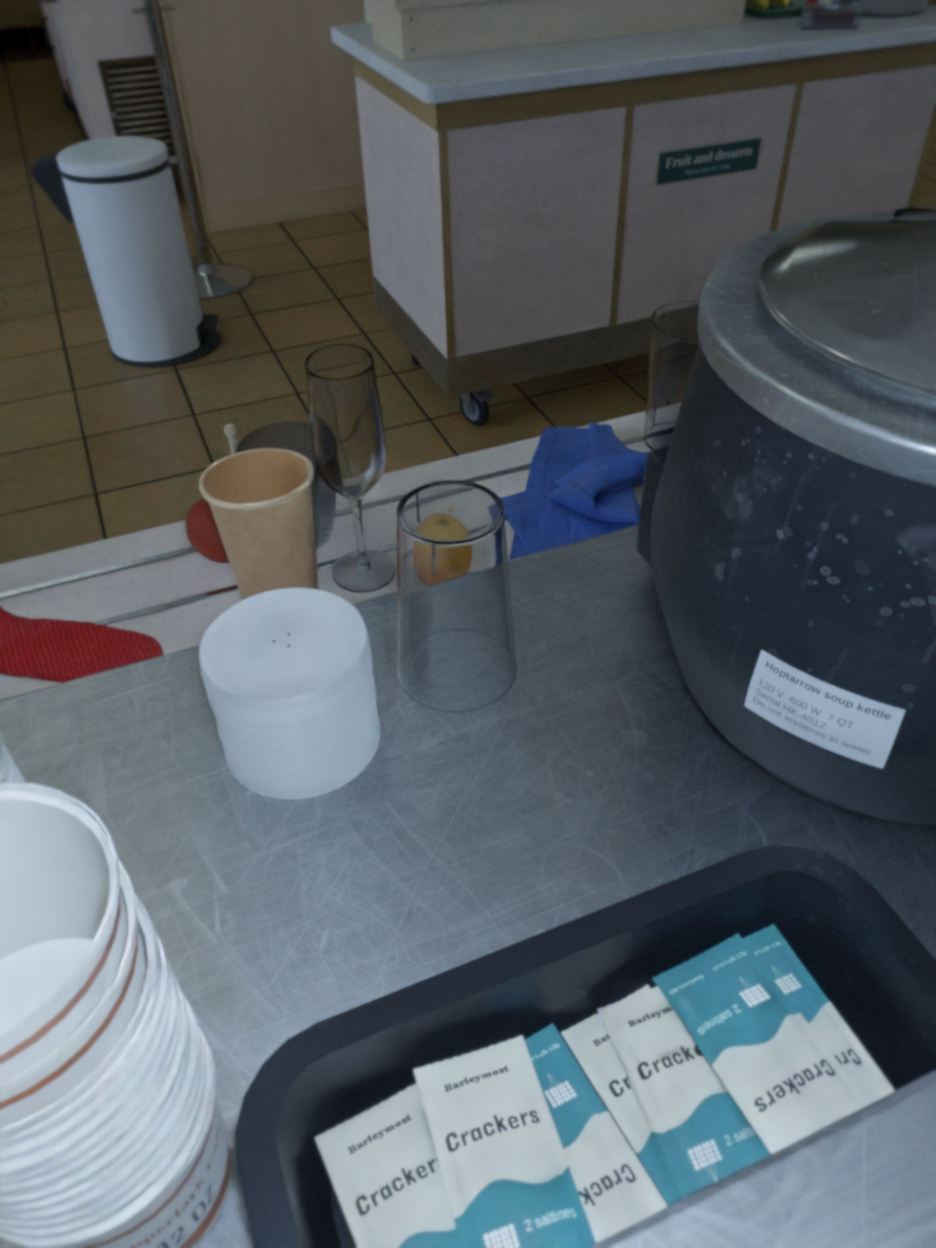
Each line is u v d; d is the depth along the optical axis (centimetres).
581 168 230.4
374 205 270.5
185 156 321.4
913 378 41.6
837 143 254.2
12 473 256.8
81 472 256.6
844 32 233.5
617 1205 39.8
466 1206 38.8
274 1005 50.6
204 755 63.6
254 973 51.9
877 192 269.2
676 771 61.9
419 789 61.2
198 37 348.5
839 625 46.4
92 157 267.4
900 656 45.5
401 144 236.1
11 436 271.4
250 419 276.3
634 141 231.5
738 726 57.0
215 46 352.3
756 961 47.0
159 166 272.5
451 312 240.0
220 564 89.2
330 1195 43.2
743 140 242.5
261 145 378.8
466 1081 42.7
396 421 274.2
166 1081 34.1
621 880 55.9
